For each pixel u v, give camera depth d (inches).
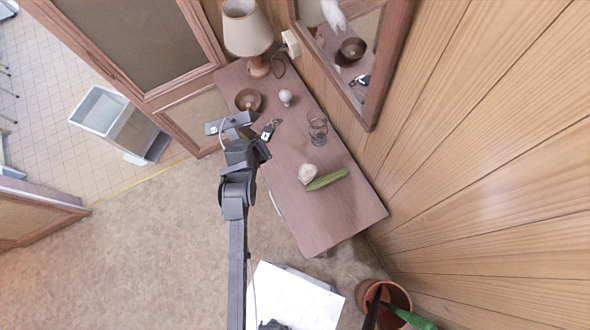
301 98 51.51
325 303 42.65
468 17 15.10
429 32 18.21
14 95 97.71
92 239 78.79
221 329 68.11
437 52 18.41
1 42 109.32
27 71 102.85
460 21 15.85
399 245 48.04
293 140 48.76
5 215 65.35
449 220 27.77
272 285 44.19
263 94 52.56
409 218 37.54
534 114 14.32
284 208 44.82
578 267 16.35
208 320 69.05
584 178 13.55
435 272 38.33
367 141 38.12
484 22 14.40
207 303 70.39
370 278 68.23
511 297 24.27
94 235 79.14
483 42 15.00
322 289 43.35
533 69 13.28
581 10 10.60
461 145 20.67
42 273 76.79
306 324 41.92
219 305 69.98
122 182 83.99
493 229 22.00
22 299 74.88
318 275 70.27
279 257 72.59
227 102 52.68
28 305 74.21
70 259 77.41
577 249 15.83
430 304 47.99
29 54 105.71
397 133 29.02
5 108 97.83
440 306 43.50
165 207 80.06
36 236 77.55
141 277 74.03
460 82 17.83
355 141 42.80
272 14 51.51
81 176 85.95
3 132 92.39
